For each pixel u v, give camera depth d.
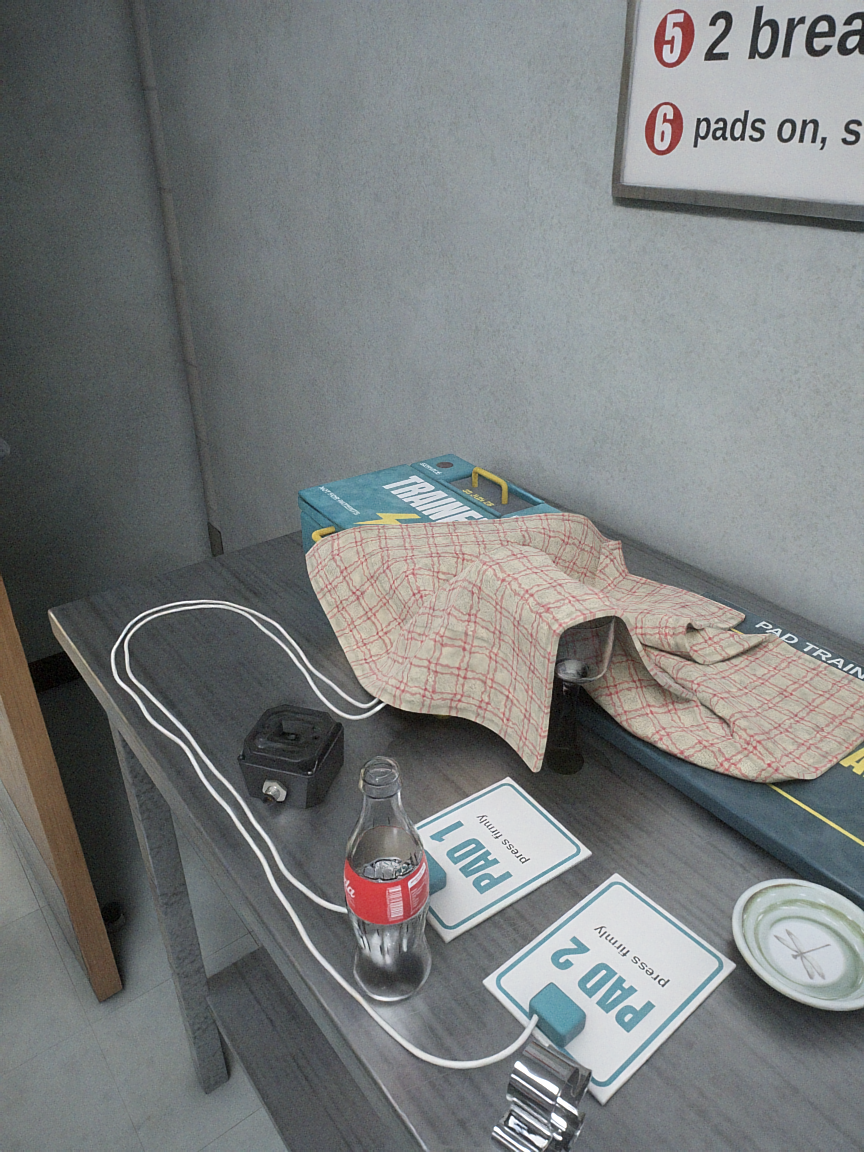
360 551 0.890
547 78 0.990
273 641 0.895
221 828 0.666
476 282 1.196
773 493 0.917
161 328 2.114
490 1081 0.493
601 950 0.564
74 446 2.097
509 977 0.547
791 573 0.929
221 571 1.028
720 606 0.901
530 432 1.201
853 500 0.846
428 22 1.117
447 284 1.248
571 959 0.558
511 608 0.668
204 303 1.969
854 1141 0.463
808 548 0.903
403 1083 0.493
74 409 2.062
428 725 0.773
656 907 0.593
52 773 1.257
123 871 1.761
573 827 0.664
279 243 1.606
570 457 1.151
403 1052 0.509
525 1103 0.416
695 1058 0.504
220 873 0.651
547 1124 0.410
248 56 1.494
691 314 0.931
